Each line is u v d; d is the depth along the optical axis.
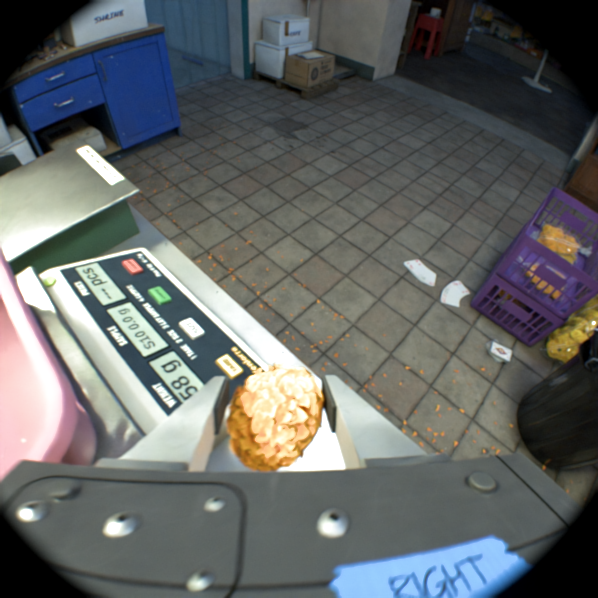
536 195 2.085
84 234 0.423
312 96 2.763
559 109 3.398
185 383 0.283
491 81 3.629
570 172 2.335
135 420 0.232
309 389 0.148
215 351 0.323
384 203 1.888
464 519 0.057
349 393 0.145
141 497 0.063
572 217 1.319
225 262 1.549
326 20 3.045
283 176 1.997
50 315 0.277
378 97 2.880
